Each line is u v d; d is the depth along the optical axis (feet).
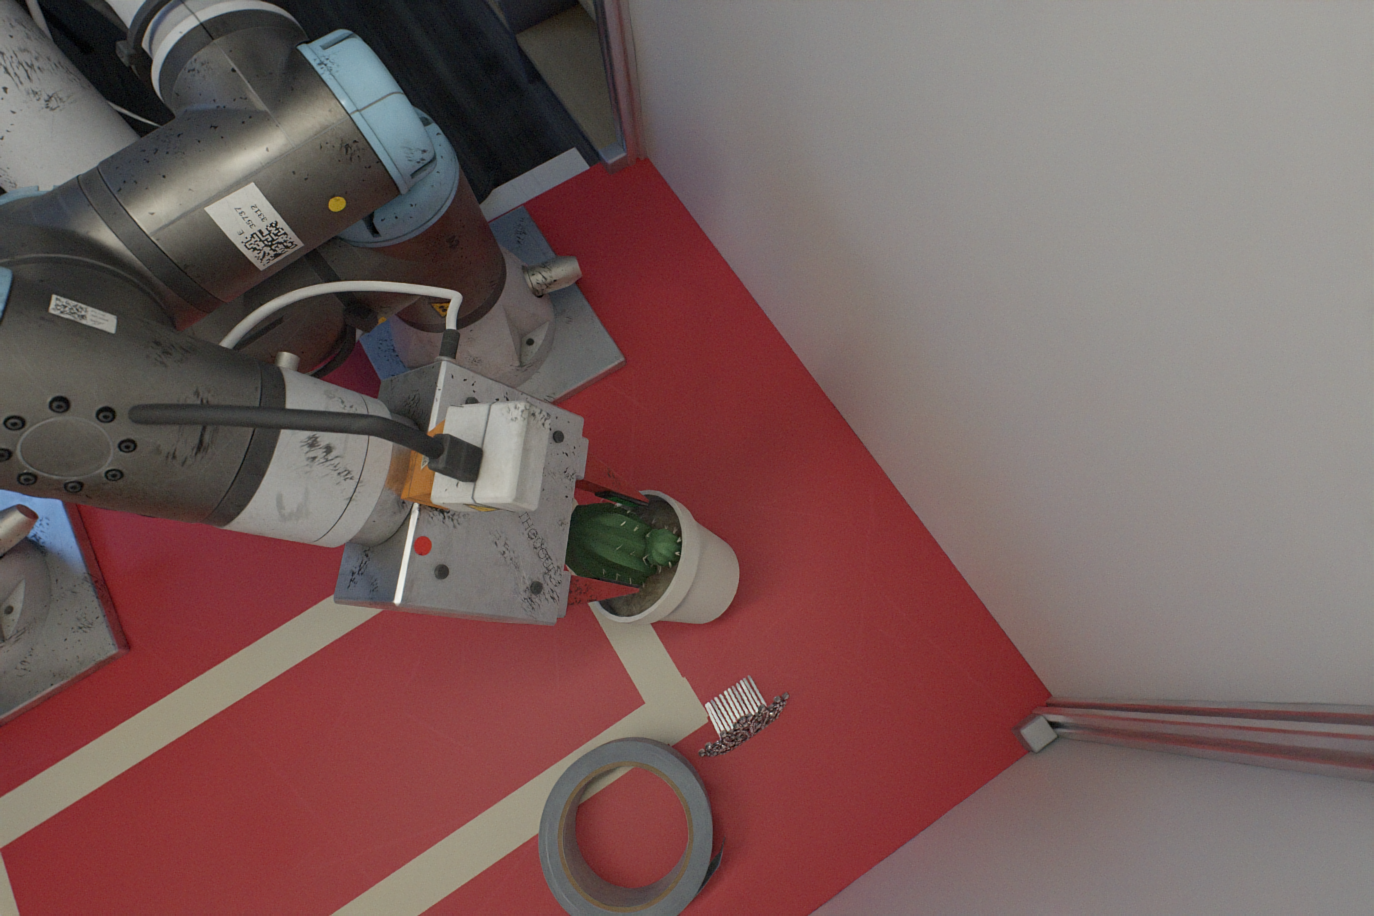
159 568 1.831
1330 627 0.864
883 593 1.773
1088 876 1.038
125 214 0.852
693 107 1.691
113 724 1.718
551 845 1.485
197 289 0.921
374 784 1.665
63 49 5.525
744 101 1.453
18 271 0.743
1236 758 1.060
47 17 5.202
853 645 1.737
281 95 0.889
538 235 2.059
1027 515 1.347
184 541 1.852
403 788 1.661
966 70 0.897
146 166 0.859
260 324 1.320
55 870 1.624
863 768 1.653
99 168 0.866
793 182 1.455
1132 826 1.089
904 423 1.603
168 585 1.817
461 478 0.779
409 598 0.925
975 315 1.155
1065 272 0.933
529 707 1.709
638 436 1.913
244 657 1.758
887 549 1.806
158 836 1.641
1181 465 0.936
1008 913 1.078
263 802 1.658
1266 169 0.650
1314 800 0.887
